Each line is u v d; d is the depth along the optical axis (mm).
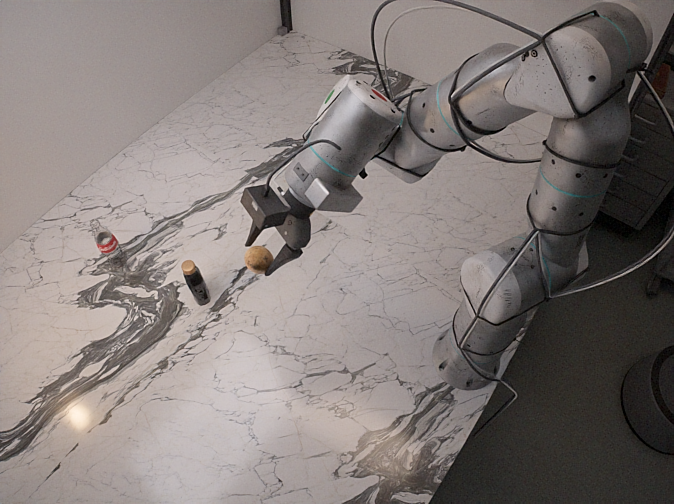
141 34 1350
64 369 1101
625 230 2250
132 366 1110
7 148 1163
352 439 1021
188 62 1566
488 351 937
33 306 1196
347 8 1661
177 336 1155
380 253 1289
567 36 468
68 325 1167
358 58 1778
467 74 619
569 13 1219
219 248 1299
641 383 1713
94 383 1084
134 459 989
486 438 1760
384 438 1021
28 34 1059
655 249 676
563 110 514
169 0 1368
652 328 2000
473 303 834
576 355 1941
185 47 1520
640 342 1965
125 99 1425
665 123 1728
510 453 1726
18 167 1219
